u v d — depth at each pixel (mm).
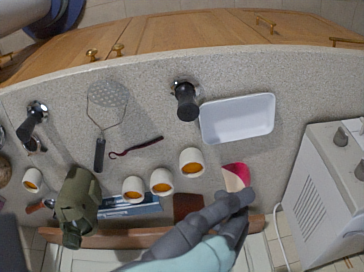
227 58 445
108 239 718
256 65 457
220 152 600
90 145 556
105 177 630
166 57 438
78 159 582
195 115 412
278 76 475
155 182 571
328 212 448
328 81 486
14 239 69
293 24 778
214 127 540
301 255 576
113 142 555
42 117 476
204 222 178
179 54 442
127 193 611
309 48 448
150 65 444
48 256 708
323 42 608
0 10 594
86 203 532
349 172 408
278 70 466
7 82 605
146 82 466
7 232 68
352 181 389
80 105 484
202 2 1160
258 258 682
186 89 445
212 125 536
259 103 507
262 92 485
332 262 610
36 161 578
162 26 801
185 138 563
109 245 749
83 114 499
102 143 516
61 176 620
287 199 703
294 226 644
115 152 575
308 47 453
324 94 509
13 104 459
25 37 1142
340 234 397
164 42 638
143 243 742
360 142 470
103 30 901
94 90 419
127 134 543
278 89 495
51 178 624
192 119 417
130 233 713
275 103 518
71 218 480
